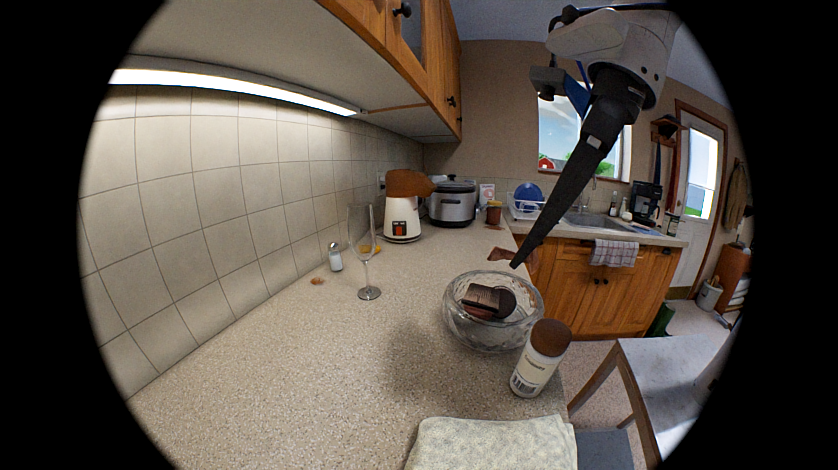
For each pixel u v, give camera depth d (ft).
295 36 0.578
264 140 1.208
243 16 0.331
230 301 1.019
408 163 4.264
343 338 1.060
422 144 5.152
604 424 1.600
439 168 5.345
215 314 0.892
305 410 0.597
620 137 3.693
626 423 1.055
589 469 0.736
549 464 0.290
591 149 0.346
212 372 0.609
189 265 0.749
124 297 0.322
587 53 0.303
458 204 2.963
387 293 1.526
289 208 1.548
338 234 2.245
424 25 1.406
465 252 2.247
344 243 2.367
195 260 0.790
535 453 0.346
